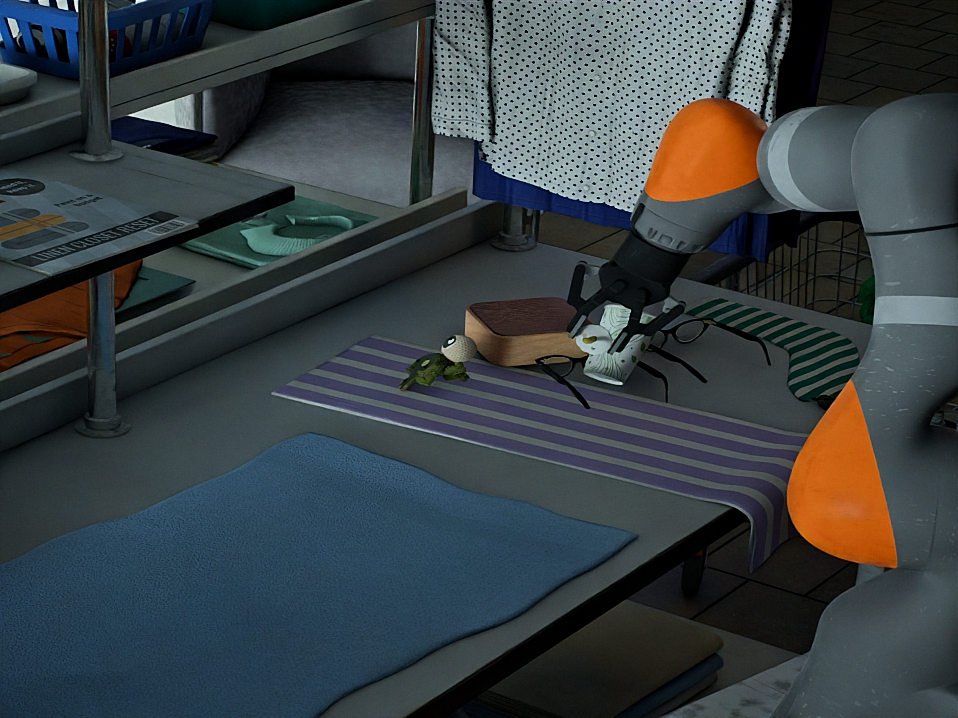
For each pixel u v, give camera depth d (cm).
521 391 350.9
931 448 264.8
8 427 327.7
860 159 268.1
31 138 313.2
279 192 306.9
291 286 366.1
